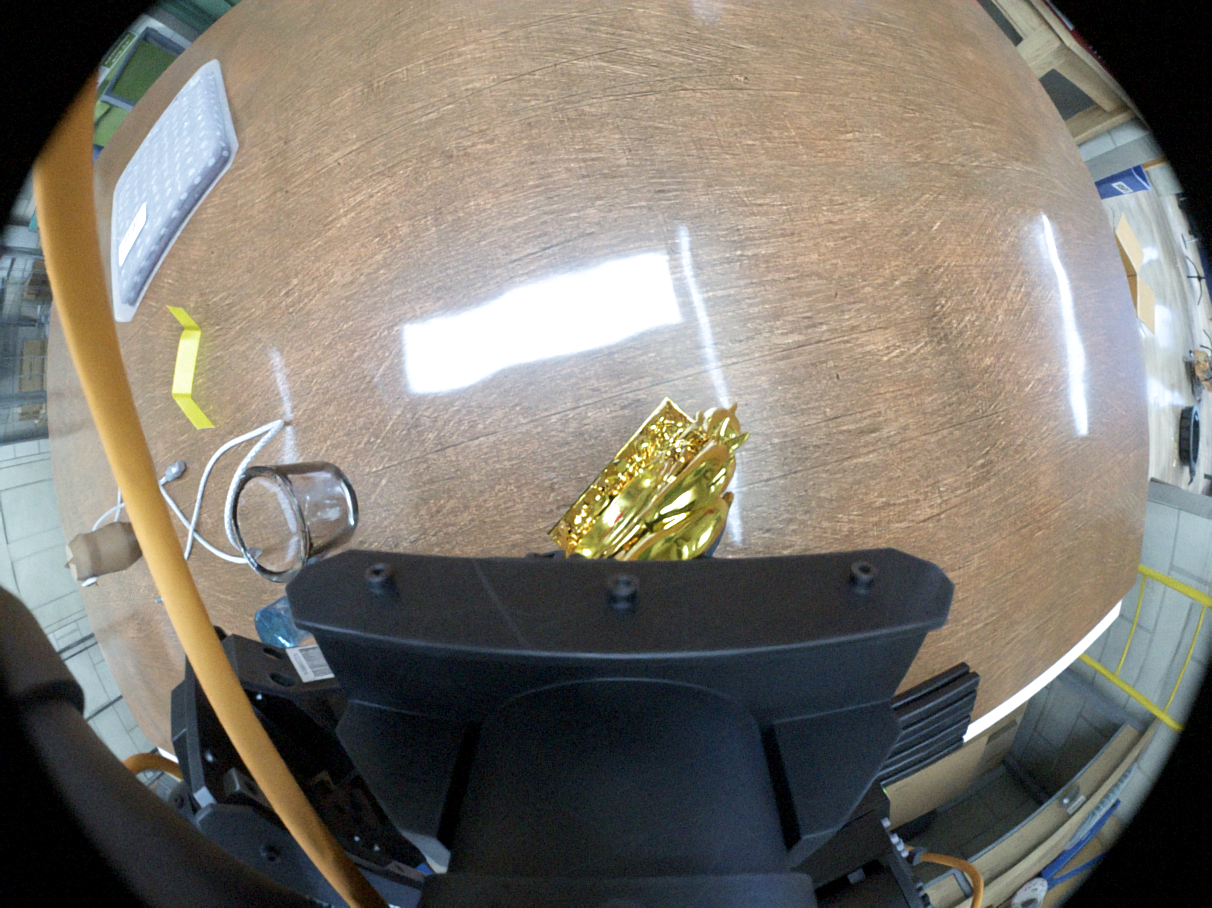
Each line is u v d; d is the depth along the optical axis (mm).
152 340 280
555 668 64
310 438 278
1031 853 270
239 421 281
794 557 68
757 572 65
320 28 229
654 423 241
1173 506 369
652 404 261
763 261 246
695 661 51
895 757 252
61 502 338
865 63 213
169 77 231
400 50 235
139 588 323
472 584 64
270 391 276
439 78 239
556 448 268
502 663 65
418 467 275
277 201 257
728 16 217
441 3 225
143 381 287
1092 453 237
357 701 73
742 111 232
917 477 255
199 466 290
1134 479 231
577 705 61
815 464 259
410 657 66
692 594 61
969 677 246
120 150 251
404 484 277
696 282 251
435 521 278
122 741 923
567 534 241
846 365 251
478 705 70
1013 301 231
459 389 267
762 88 227
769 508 264
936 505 257
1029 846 303
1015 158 207
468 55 235
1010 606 261
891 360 248
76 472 320
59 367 306
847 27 207
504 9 226
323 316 267
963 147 216
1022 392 240
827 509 262
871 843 153
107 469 308
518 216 252
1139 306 505
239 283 267
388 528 281
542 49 232
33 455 771
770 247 245
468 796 55
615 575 62
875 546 263
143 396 289
